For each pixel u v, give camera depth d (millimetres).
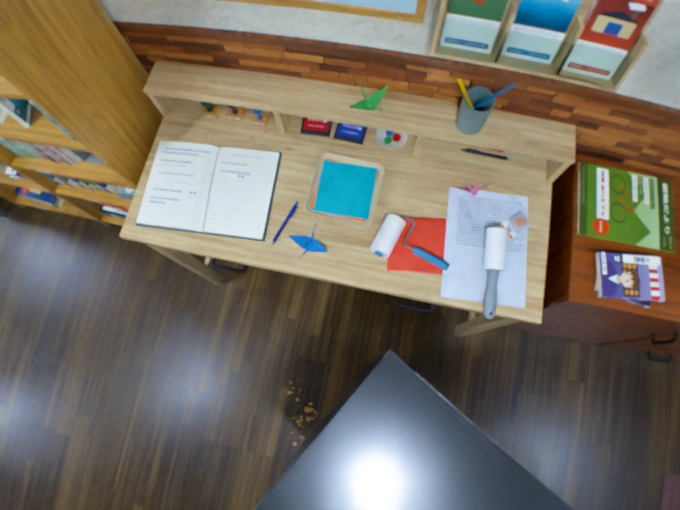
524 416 1597
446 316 1721
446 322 1714
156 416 1668
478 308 996
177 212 1090
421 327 1714
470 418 1607
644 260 965
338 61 966
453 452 702
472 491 682
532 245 1031
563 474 1526
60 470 1620
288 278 1799
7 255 1903
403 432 715
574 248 1013
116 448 1638
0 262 1895
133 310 1796
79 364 1741
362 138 1121
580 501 1493
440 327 1710
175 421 1660
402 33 848
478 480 687
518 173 1085
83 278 1849
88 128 960
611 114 906
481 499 678
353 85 1040
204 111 1170
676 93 792
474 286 1010
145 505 1572
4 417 1689
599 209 1031
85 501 1582
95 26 898
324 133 1131
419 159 1111
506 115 989
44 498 1588
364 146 1130
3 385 1729
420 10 761
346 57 946
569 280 995
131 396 1695
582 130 994
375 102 995
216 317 1769
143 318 1784
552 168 1043
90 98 943
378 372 745
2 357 1765
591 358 1640
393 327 1720
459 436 708
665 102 827
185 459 1617
